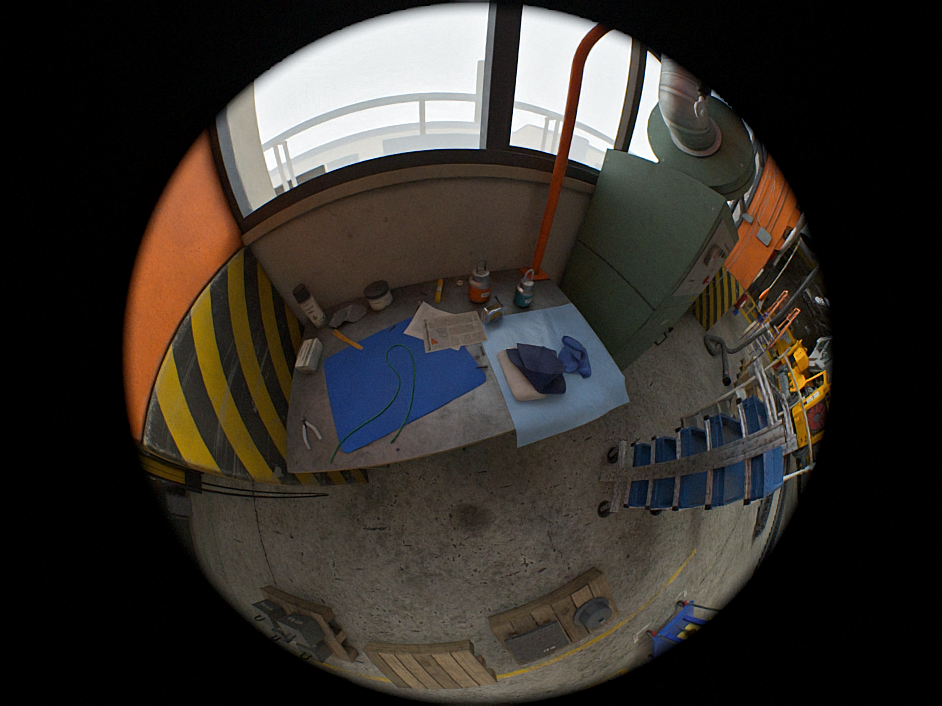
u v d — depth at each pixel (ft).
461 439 1.532
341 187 1.208
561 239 2.795
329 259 1.900
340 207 1.449
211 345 0.661
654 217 1.305
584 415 1.703
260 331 1.426
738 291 3.948
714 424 1.238
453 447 1.490
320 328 2.127
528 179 1.741
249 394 1.116
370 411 1.594
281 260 1.523
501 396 1.765
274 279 1.643
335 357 1.885
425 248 2.352
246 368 1.135
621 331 2.440
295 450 1.261
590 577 1.796
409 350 1.968
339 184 1.207
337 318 2.101
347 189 1.259
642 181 1.174
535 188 1.949
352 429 1.479
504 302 2.474
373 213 1.692
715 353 5.539
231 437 0.716
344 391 1.675
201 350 0.532
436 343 2.047
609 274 2.356
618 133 0.960
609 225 1.995
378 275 2.426
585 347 2.131
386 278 2.519
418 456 1.426
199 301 0.477
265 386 1.402
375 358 1.911
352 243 1.884
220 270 0.699
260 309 1.429
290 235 1.364
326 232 1.602
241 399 0.983
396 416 1.594
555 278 3.591
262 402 1.293
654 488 1.878
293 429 1.374
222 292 0.774
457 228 2.244
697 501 1.158
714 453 1.013
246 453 0.834
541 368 1.739
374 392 1.701
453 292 2.543
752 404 0.676
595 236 2.326
